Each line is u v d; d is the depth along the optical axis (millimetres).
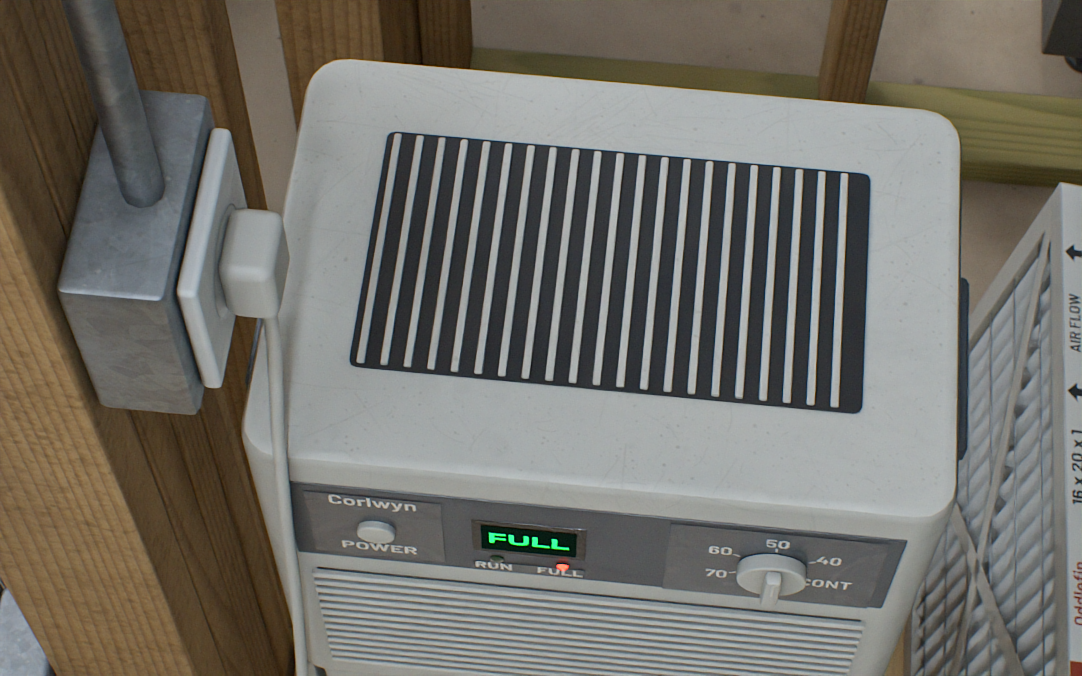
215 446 1224
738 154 1144
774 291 1101
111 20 772
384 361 1077
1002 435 1690
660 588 1150
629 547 1103
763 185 1133
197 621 1217
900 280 1106
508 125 1152
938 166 1141
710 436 1062
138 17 1100
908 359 1084
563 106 1158
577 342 1084
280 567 1195
